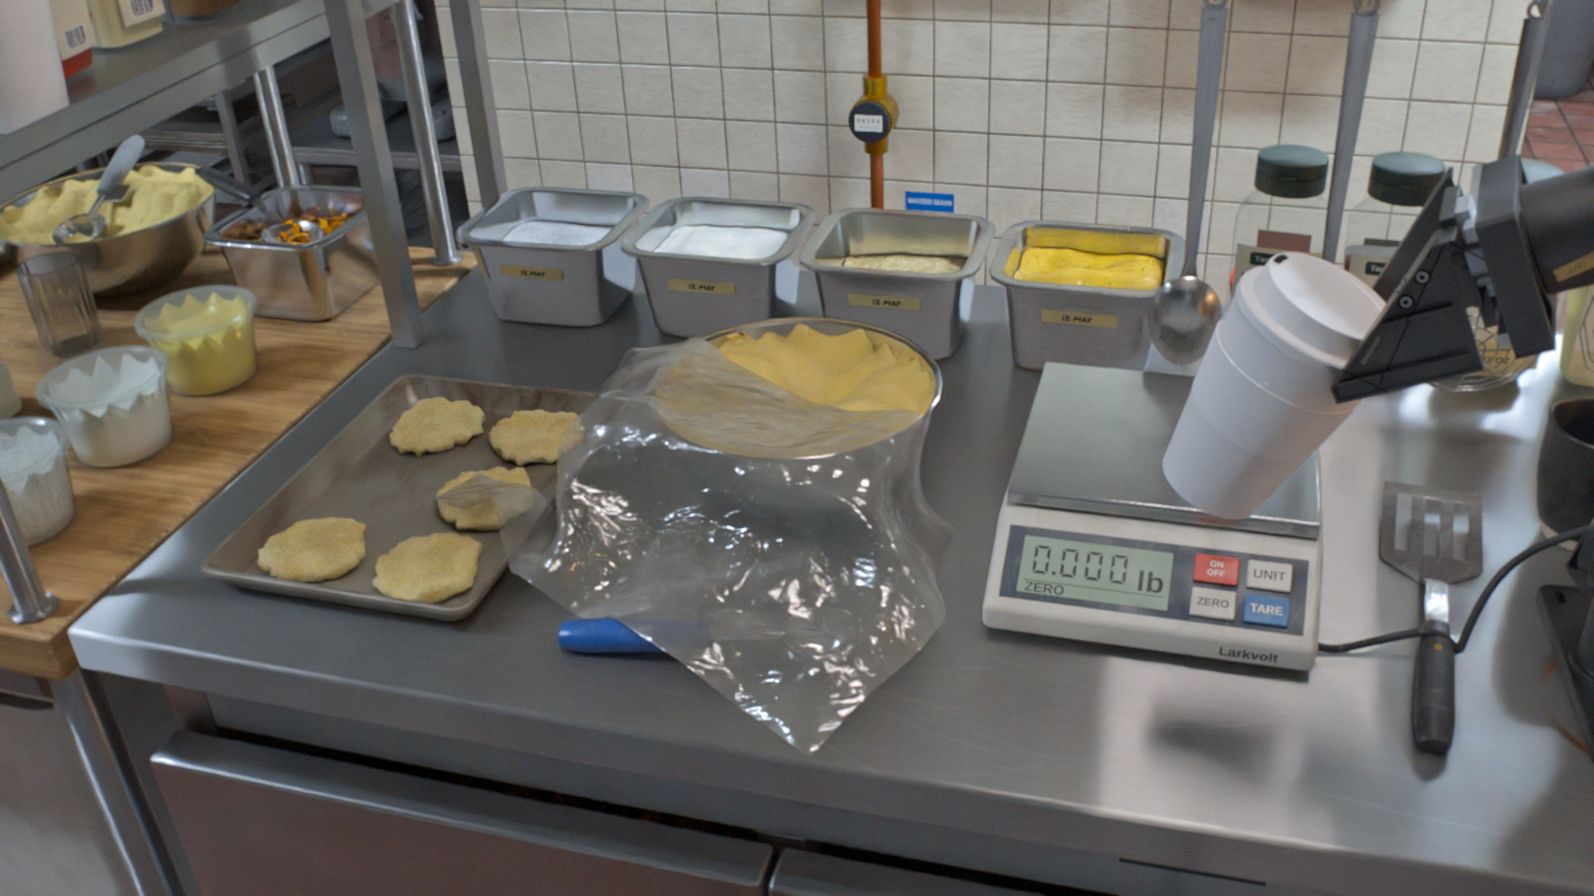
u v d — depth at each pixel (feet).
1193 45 8.411
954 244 4.768
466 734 3.313
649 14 9.263
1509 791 2.877
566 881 3.621
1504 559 3.550
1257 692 3.173
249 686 3.452
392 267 4.672
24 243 5.064
